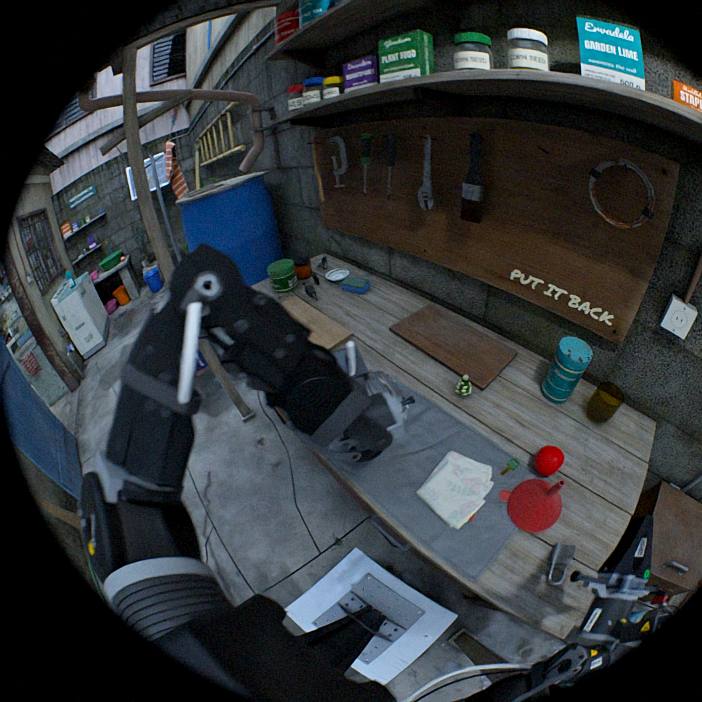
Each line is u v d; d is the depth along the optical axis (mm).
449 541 401
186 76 2425
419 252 884
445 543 399
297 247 1578
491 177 582
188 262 163
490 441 559
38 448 554
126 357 2003
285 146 1156
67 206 1693
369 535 1046
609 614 111
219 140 1837
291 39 503
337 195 1035
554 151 441
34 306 1037
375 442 278
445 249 803
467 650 442
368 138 724
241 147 1421
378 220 944
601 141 356
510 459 519
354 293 1044
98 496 87
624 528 340
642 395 535
